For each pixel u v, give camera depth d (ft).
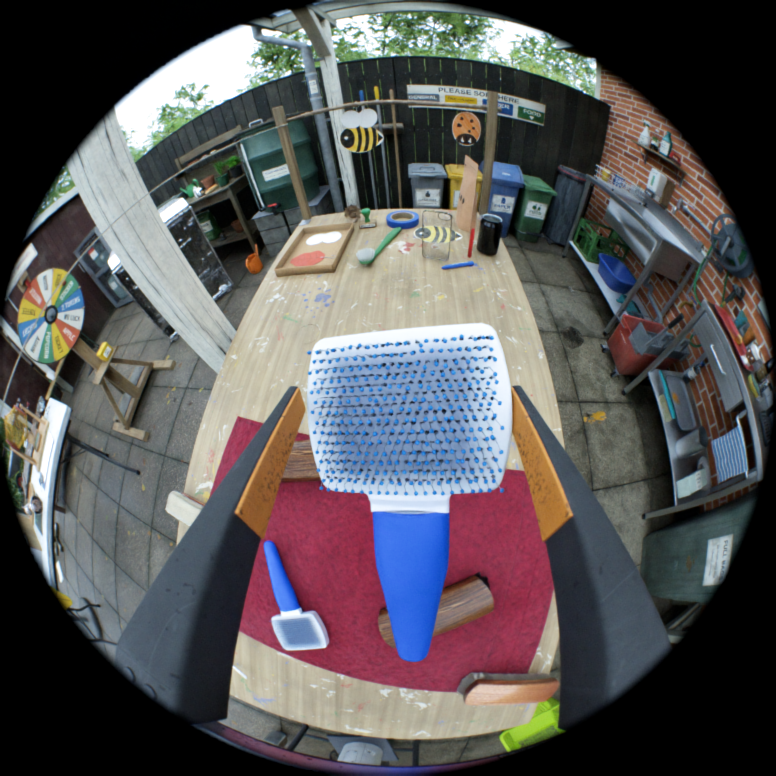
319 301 2.057
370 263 2.254
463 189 2.149
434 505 0.335
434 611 0.327
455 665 0.773
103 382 3.568
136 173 0.666
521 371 1.587
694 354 2.657
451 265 2.104
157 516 3.485
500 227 1.915
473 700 0.533
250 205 7.154
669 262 2.461
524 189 5.072
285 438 0.296
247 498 0.204
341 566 1.125
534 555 1.040
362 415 0.352
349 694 0.705
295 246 2.547
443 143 5.201
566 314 4.982
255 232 6.685
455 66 2.769
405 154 5.679
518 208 5.833
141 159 3.873
